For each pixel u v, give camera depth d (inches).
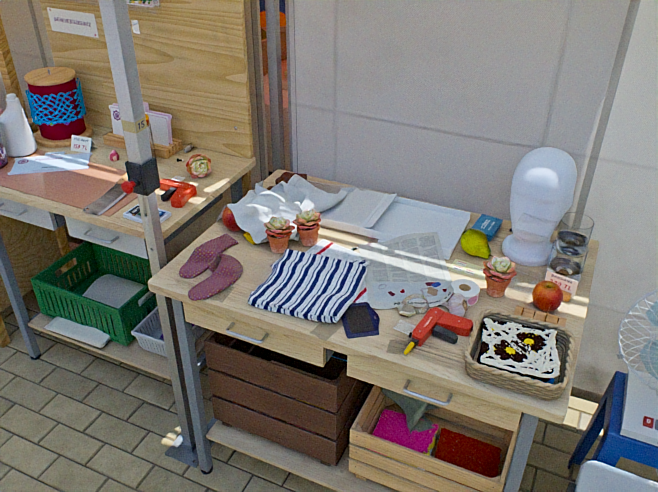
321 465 71.25
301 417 68.09
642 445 60.71
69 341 88.56
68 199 72.48
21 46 94.04
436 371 52.06
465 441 71.55
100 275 99.41
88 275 98.53
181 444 81.65
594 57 61.94
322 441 68.69
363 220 69.42
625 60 60.90
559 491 76.57
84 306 86.37
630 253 70.56
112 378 91.51
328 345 55.28
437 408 74.60
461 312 56.75
